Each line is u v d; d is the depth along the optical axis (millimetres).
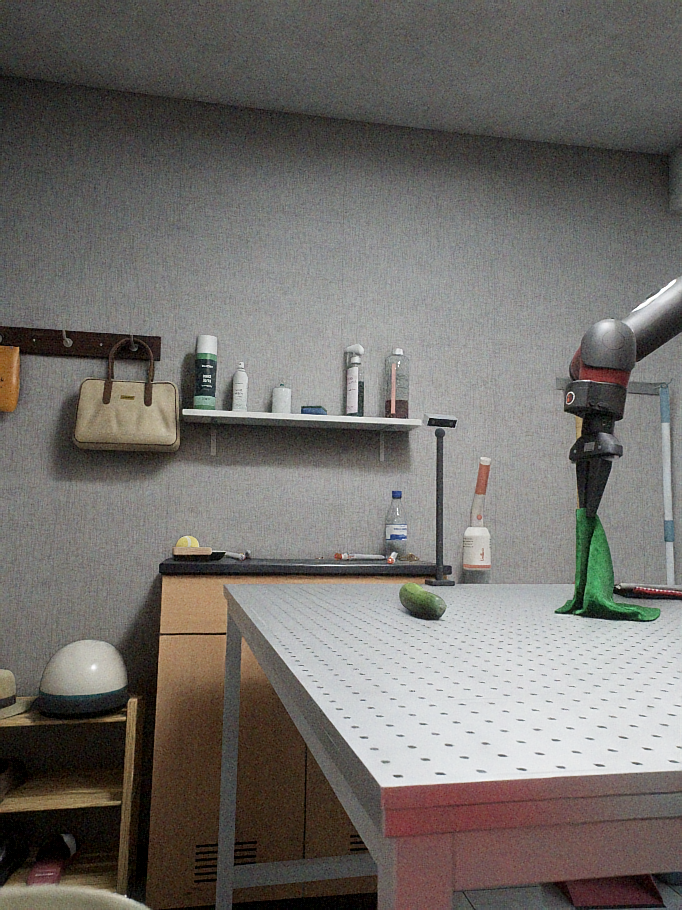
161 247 2262
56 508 2129
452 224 2446
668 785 429
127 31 2020
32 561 2103
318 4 1901
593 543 1232
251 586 1669
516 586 1817
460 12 1922
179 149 2304
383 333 2364
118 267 2232
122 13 1952
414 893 400
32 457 2132
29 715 1846
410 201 2428
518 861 416
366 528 2288
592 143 2546
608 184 2567
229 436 2240
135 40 2056
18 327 2147
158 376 2220
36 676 2075
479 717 537
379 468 2316
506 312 2450
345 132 2410
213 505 2210
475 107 2339
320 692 608
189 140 2313
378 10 1918
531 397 2435
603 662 778
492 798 404
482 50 2068
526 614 1208
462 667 730
